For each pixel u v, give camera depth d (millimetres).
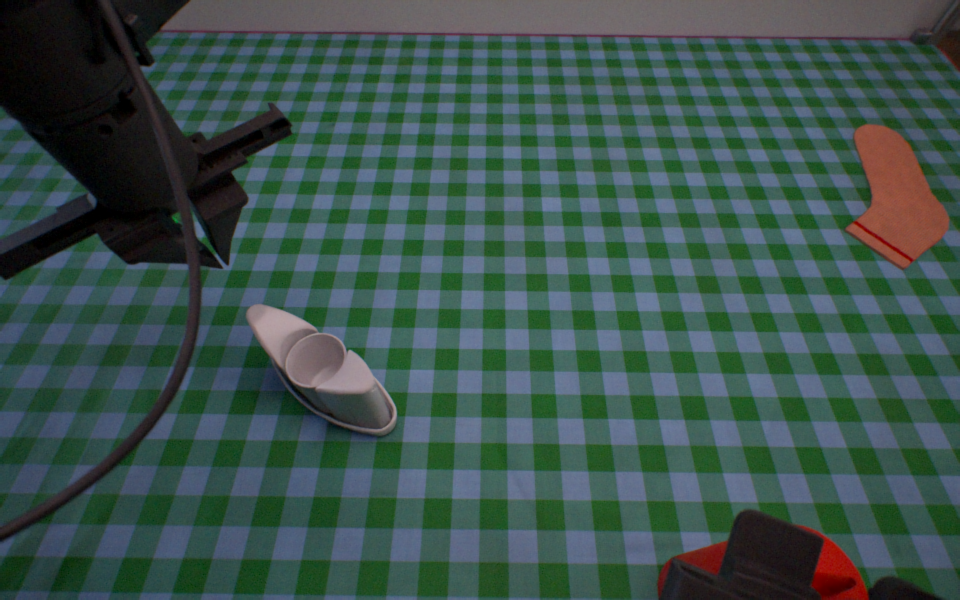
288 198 595
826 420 444
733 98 710
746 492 410
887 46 788
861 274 536
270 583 372
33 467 418
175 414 445
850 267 541
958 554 385
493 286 524
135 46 221
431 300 514
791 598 171
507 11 773
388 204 590
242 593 368
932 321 503
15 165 625
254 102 699
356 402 376
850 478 416
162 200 265
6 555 381
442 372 469
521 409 449
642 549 386
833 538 391
